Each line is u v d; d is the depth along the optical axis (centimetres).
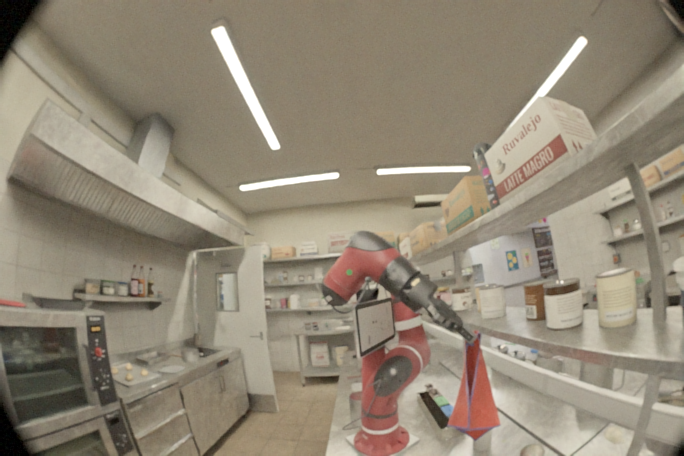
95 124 88.9
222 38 93.4
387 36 119.2
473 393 30.8
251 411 200.5
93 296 80.3
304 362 359.0
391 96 181.6
